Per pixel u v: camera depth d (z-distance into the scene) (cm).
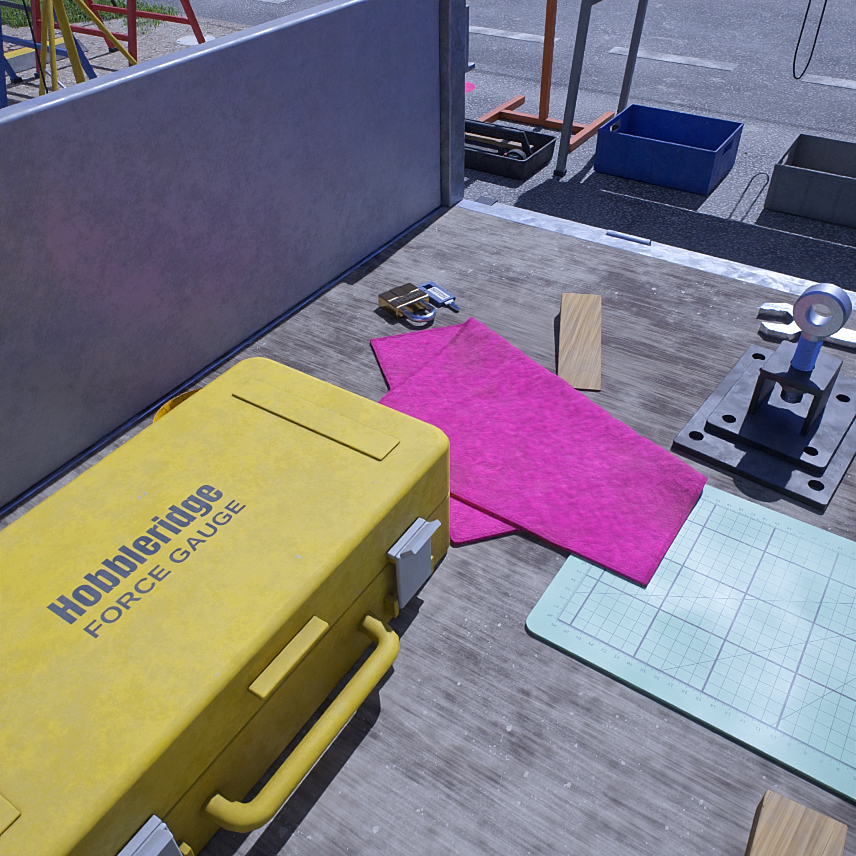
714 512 66.7
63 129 61.6
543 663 56.2
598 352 83.7
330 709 49.0
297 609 46.2
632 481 68.6
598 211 248.9
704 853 46.3
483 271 99.6
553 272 99.1
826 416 74.1
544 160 277.0
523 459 71.5
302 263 92.1
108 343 72.4
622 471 69.7
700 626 57.9
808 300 67.3
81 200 65.0
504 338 87.9
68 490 53.3
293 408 59.4
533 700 54.0
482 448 72.6
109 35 268.5
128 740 39.5
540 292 95.4
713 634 57.4
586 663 56.1
